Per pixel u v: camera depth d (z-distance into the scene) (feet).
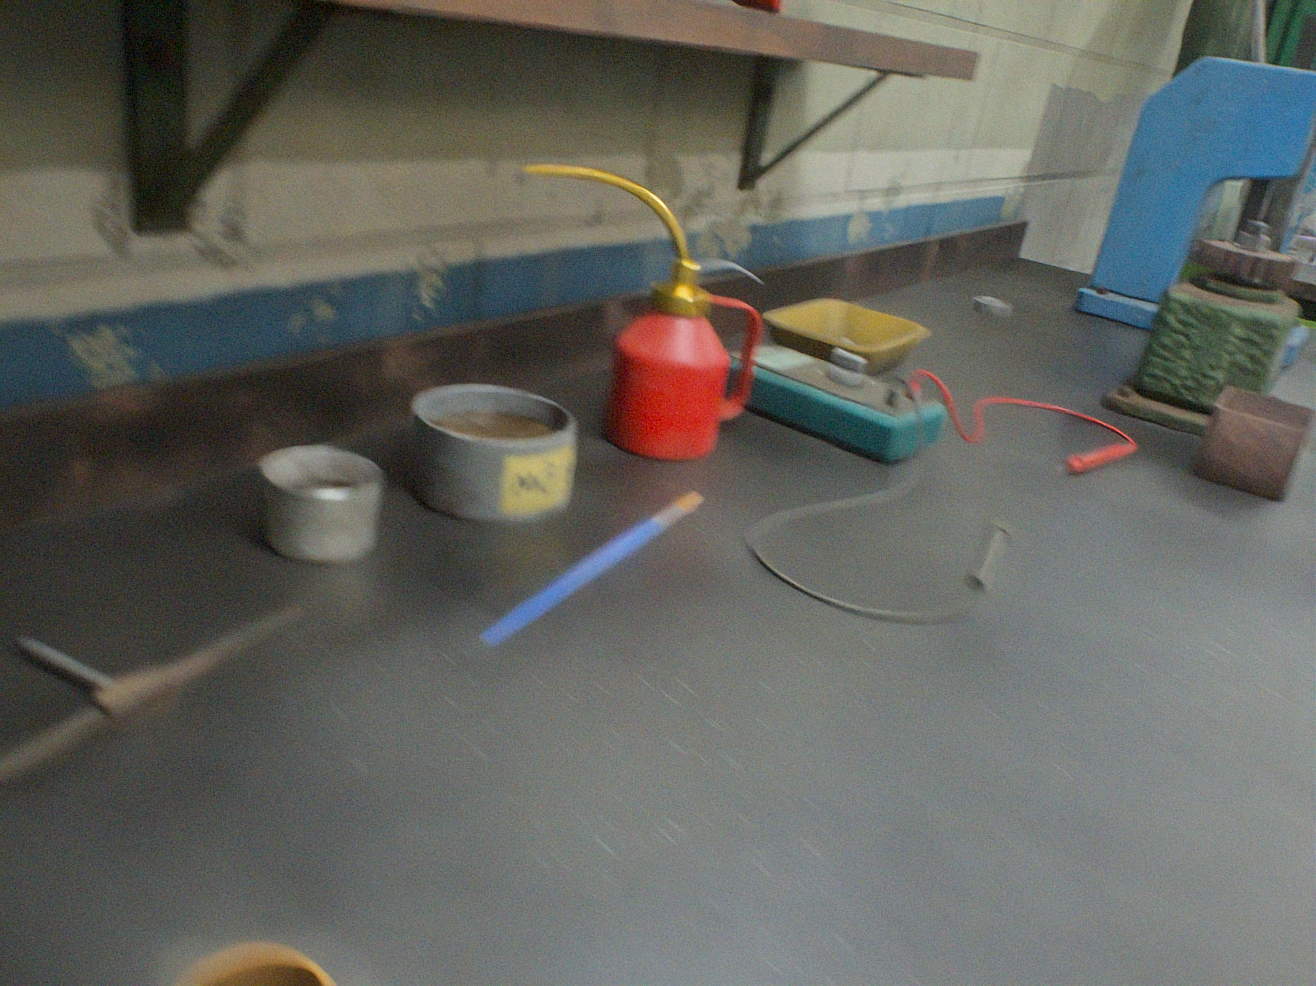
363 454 2.331
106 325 1.922
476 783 1.426
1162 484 2.923
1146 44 7.175
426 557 1.960
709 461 2.590
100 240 1.863
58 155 1.760
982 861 1.433
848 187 4.198
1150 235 4.796
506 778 1.444
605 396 2.908
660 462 2.538
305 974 1.061
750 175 3.526
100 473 1.924
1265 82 4.434
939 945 1.286
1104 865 1.462
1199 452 3.005
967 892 1.375
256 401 2.149
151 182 1.882
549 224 2.817
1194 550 2.529
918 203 4.835
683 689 1.696
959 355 3.878
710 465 2.567
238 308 2.133
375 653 1.662
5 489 1.793
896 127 4.378
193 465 2.078
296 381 2.215
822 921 1.294
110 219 1.865
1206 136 4.591
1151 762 1.703
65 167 1.775
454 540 2.035
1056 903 1.381
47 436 1.822
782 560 2.162
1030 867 1.436
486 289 2.702
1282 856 1.536
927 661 1.885
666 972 1.191
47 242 1.791
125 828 1.265
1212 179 4.617
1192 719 1.839
